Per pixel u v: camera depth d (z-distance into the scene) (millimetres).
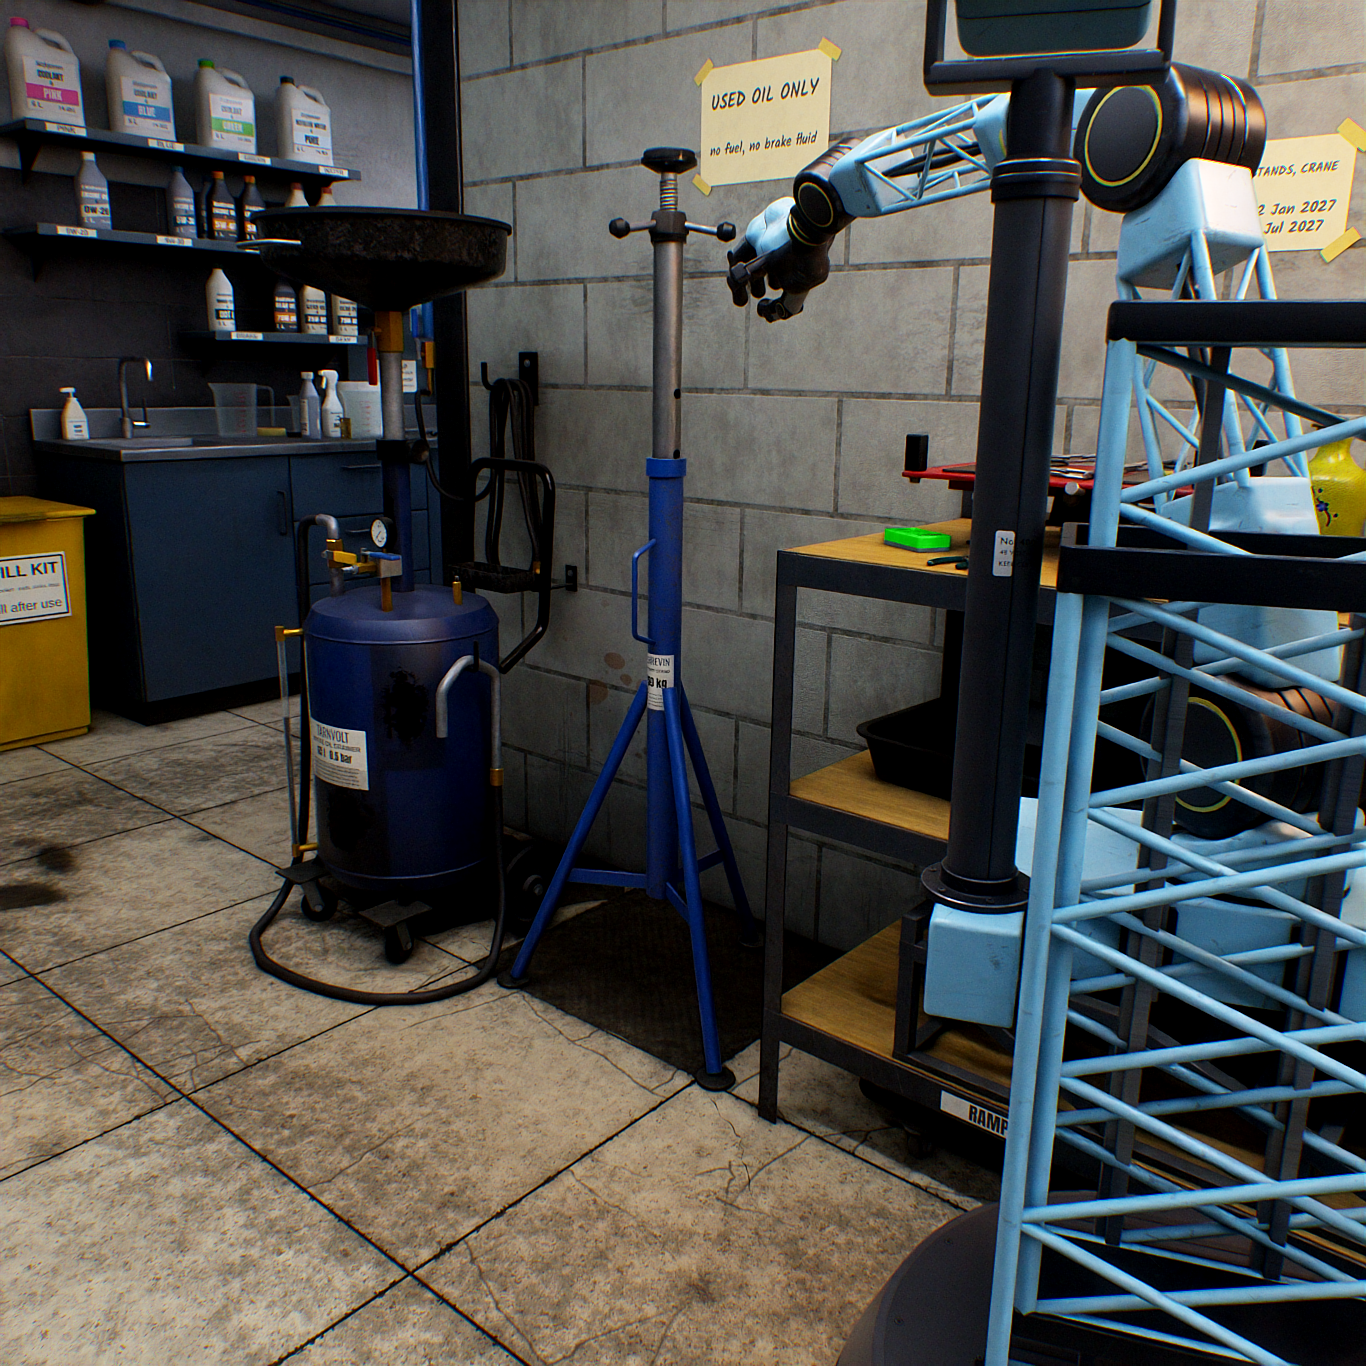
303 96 4358
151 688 3840
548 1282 1560
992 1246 1212
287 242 2034
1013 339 807
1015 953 864
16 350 3952
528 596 2894
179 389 4392
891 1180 1768
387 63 4784
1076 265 1902
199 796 3290
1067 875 814
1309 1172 1374
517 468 2556
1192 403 1825
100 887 2710
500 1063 2051
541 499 2803
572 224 2586
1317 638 828
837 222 1351
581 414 2670
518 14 2579
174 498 3793
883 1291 1164
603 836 2872
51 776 3427
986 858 896
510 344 2778
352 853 2370
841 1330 1489
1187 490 1463
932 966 886
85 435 4047
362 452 4296
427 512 4570
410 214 2041
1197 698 923
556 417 2723
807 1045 1819
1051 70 768
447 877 2406
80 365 4114
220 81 4127
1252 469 1680
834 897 2447
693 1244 1632
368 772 2315
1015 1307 906
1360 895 929
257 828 3071
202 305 4405
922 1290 1152
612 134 2469
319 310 4584
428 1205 1700
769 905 1820
